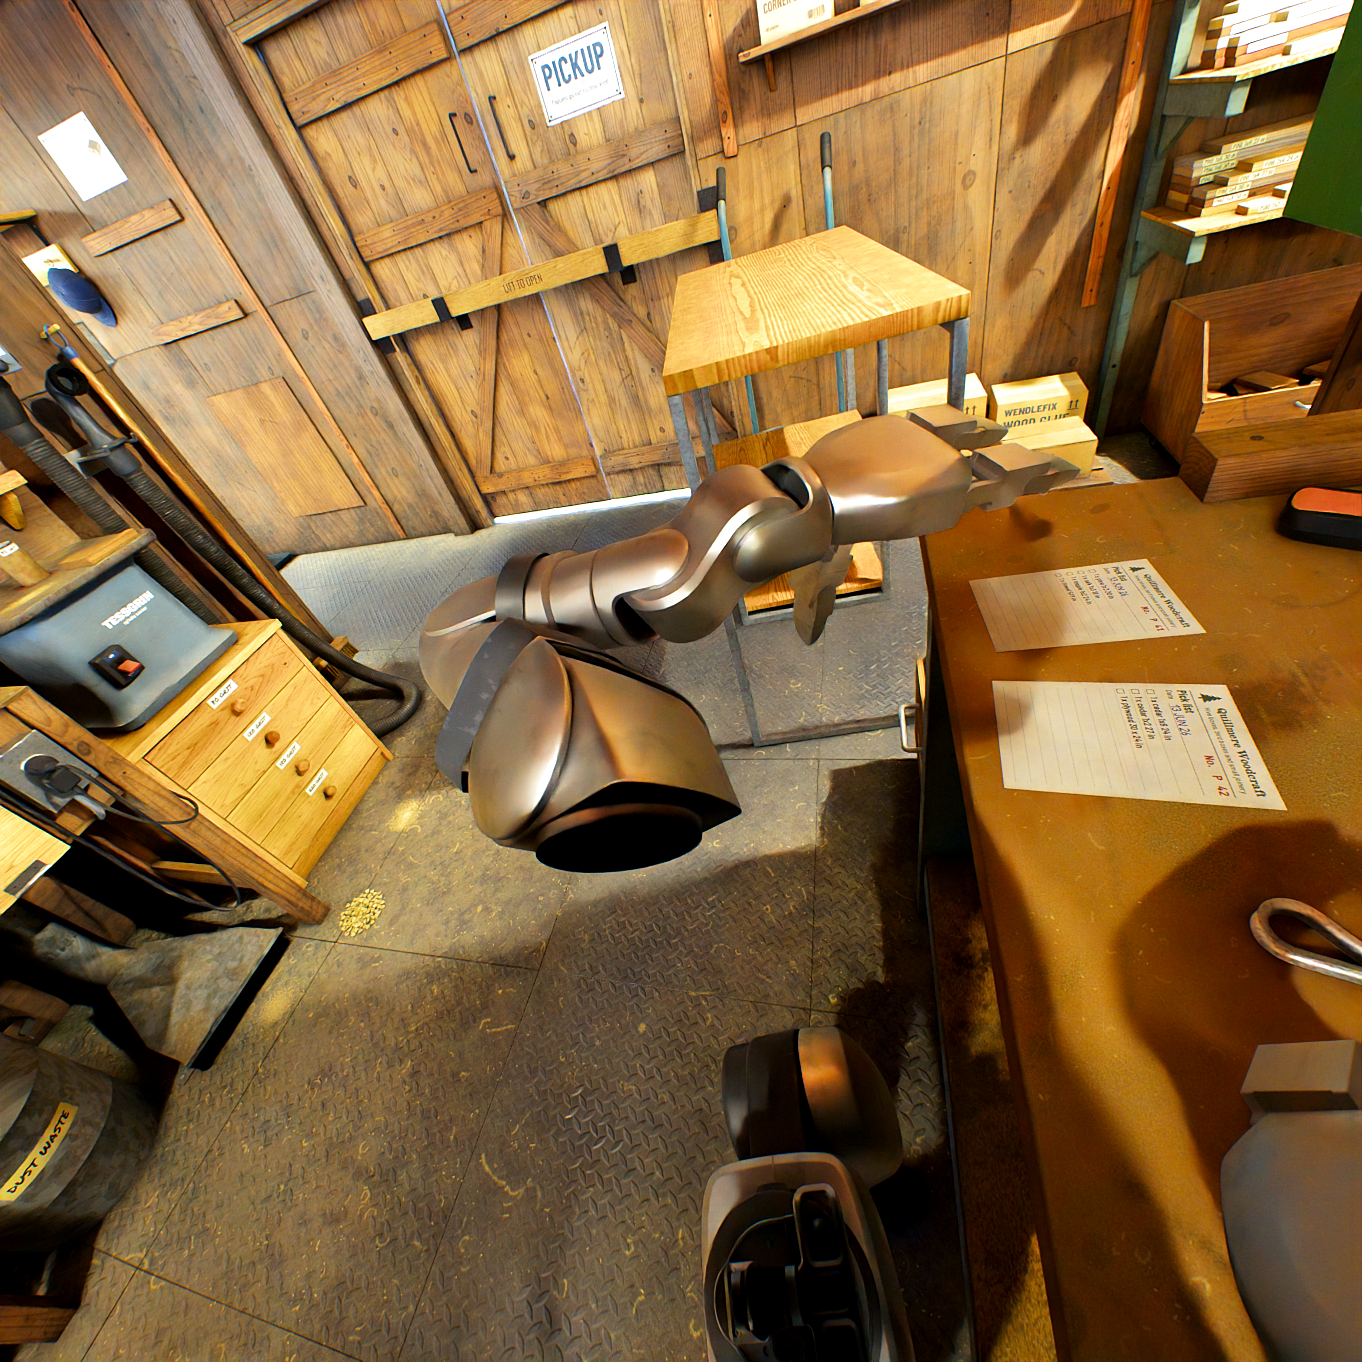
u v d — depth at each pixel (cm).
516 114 207.2
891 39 171.7
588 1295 90.0
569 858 20.7
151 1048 133.9
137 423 176.7
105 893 164.2
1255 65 137.1
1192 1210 23.9
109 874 165.2
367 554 344.4
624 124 203.1
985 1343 62.2
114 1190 116.5
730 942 124.3
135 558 165.0
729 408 262.2
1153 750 38.9
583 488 305.8
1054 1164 25.9
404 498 324.8
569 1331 87.7
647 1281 89.5
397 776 191.5
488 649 21.8
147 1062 138.5
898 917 119.2
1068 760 40.0
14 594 125.5
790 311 108.9
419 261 246.9
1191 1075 26.9
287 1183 112.1
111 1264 109.5
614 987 123.6
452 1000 130.6
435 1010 129.9
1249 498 54.6
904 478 30.1
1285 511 48.9
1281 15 139.0
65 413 160.7
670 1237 92.5
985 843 37.3
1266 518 52.1
